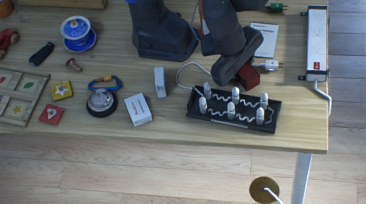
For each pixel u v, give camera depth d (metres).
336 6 2.970
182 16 2.067
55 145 2.713
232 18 1.652
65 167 2.648
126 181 2.582
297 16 2.016
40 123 1.894
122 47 2.022
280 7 2.019
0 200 2.597
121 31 2.059
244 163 2.572
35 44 2.066
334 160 2.539
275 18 2.021
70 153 2.683
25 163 2.680
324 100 1.835
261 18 2.028
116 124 1.864
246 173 2.546
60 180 2.617
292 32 1.983
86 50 2.031
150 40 1.943
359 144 2.567
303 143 1.766
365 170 2.502
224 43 1.711
